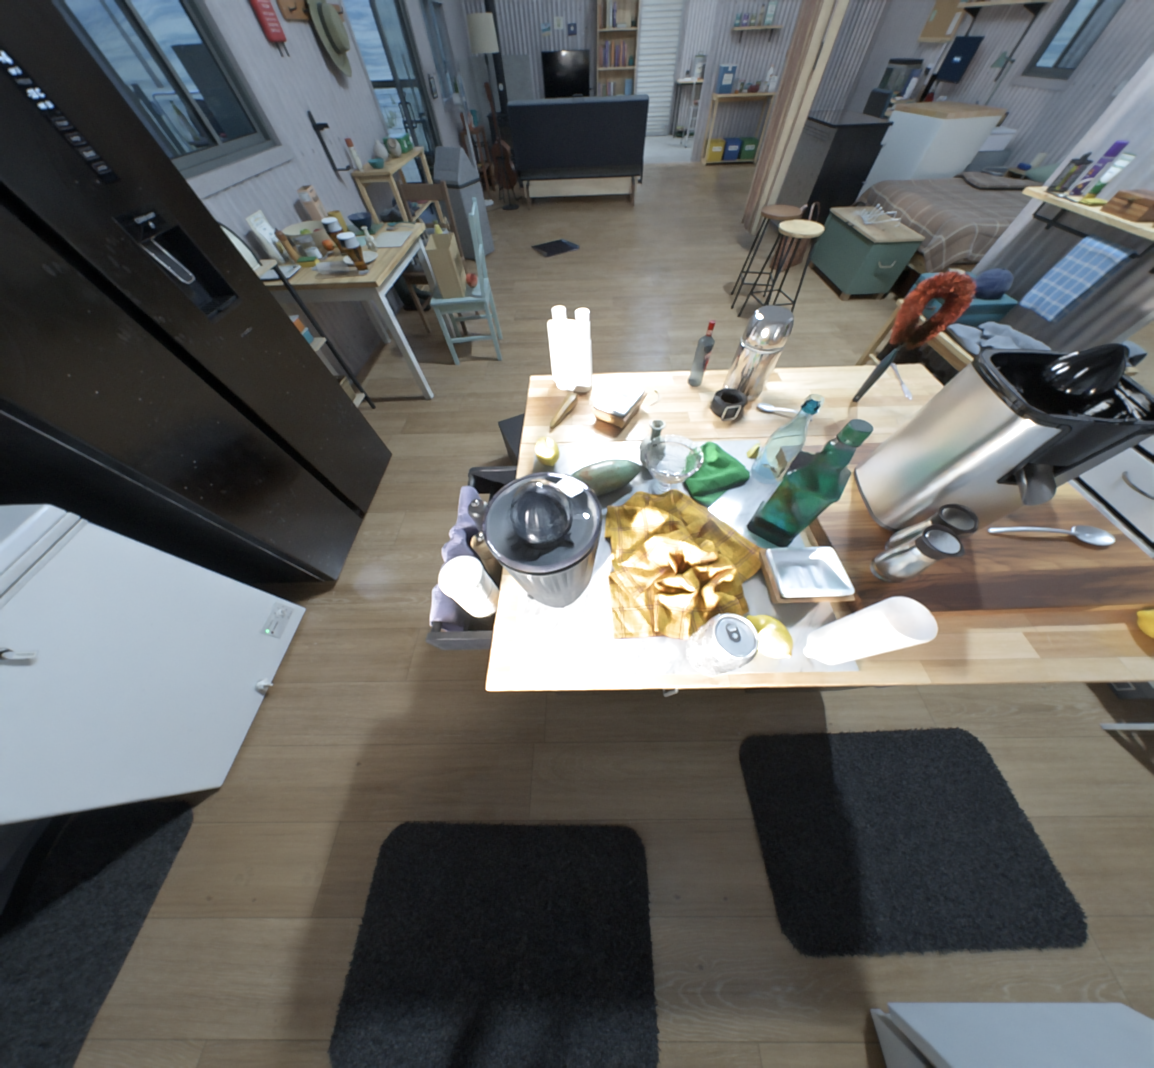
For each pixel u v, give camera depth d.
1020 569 0.519
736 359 0.758
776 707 1.235
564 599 0.485
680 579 0.507
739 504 0.637
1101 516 0.569
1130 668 0.464
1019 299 1.750
